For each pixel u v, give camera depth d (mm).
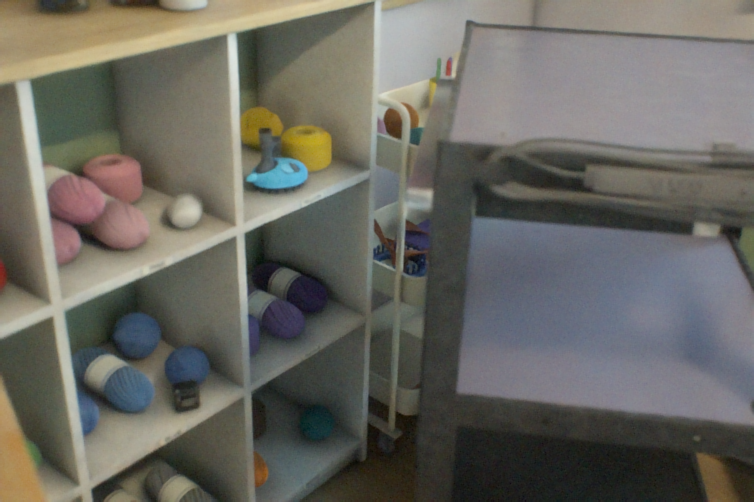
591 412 1250
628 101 1288
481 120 1195
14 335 1424
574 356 1384
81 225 1464
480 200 1180
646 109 1258
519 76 1386
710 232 1157
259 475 1923
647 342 1426
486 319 1474
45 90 1543
